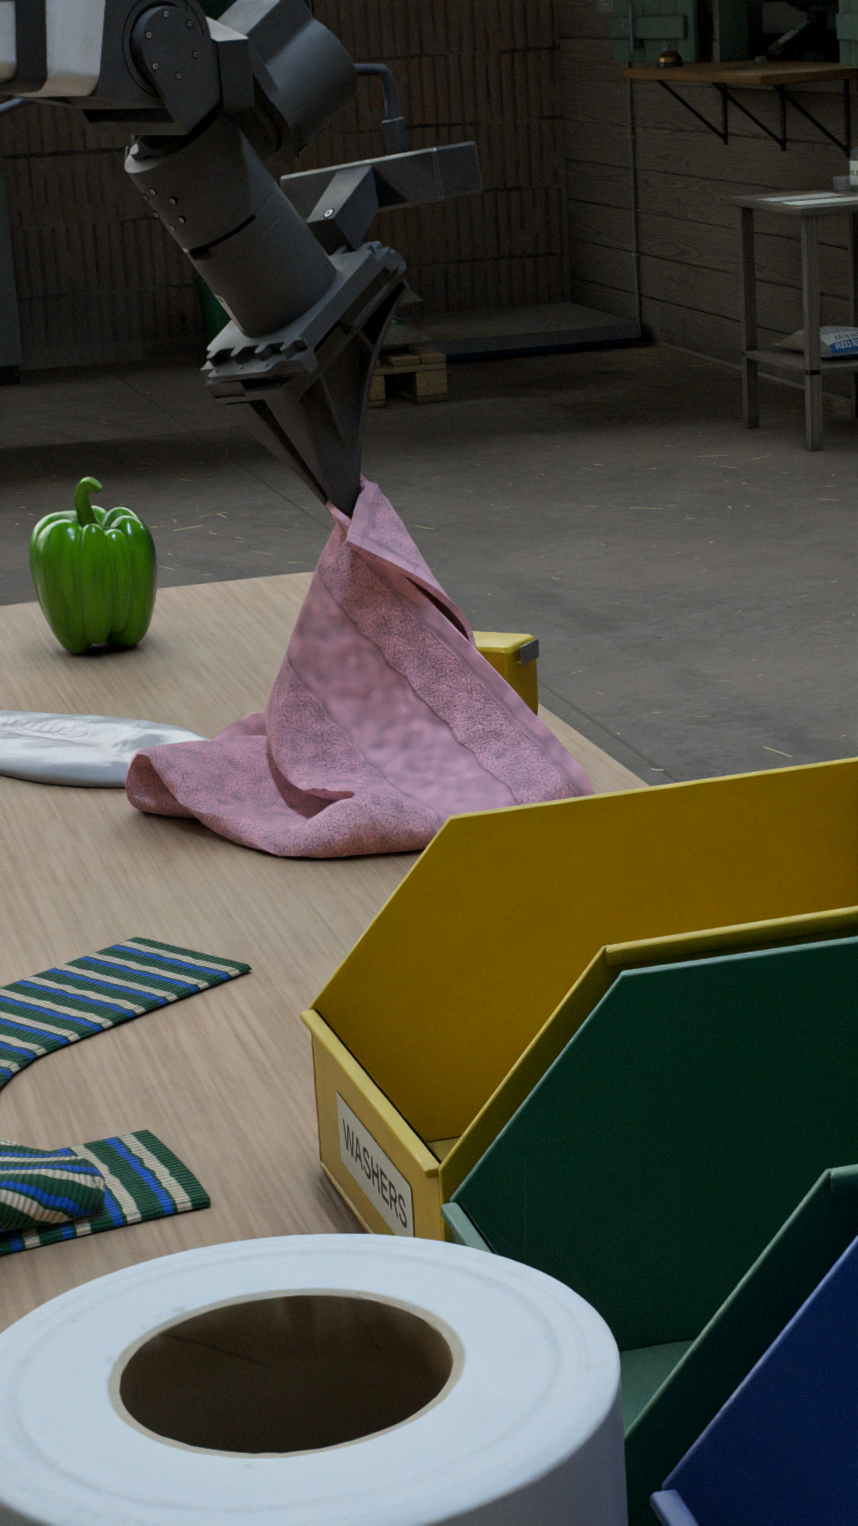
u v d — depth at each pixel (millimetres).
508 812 1028
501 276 10754
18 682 1821
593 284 10561
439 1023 1039
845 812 1067
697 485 7255
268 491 7549
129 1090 1129
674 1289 881
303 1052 1158
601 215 10373
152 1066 1152
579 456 7798
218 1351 698
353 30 10394
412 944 1029
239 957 1276
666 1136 868
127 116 1388
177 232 1408
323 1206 1010
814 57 9250
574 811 1035
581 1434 626
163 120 1364
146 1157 1054
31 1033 1188
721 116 9093
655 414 8449
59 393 9697
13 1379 666
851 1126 884
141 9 1334
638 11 9379
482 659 1455
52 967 1278
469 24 10497
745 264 7962
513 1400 640
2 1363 674
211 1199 1022
